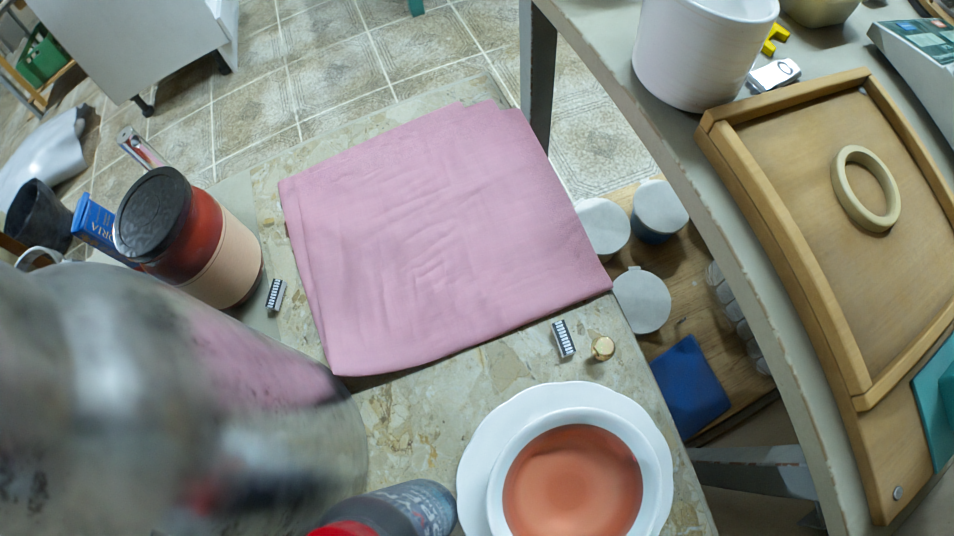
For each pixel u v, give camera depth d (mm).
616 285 840
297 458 205
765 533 317
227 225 315
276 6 1705
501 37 1462
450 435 321
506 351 339
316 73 1493
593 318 341
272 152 1383
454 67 1427
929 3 282
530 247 361
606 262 954
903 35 240
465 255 364
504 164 391
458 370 338
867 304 198
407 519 180
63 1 897
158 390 129
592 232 882
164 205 266
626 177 1222
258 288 379
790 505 339
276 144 1394
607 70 292
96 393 110
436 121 417
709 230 252
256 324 367
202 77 1591
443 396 332
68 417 98
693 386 838
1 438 69
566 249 359
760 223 227
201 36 1346
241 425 164
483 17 1511
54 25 947
